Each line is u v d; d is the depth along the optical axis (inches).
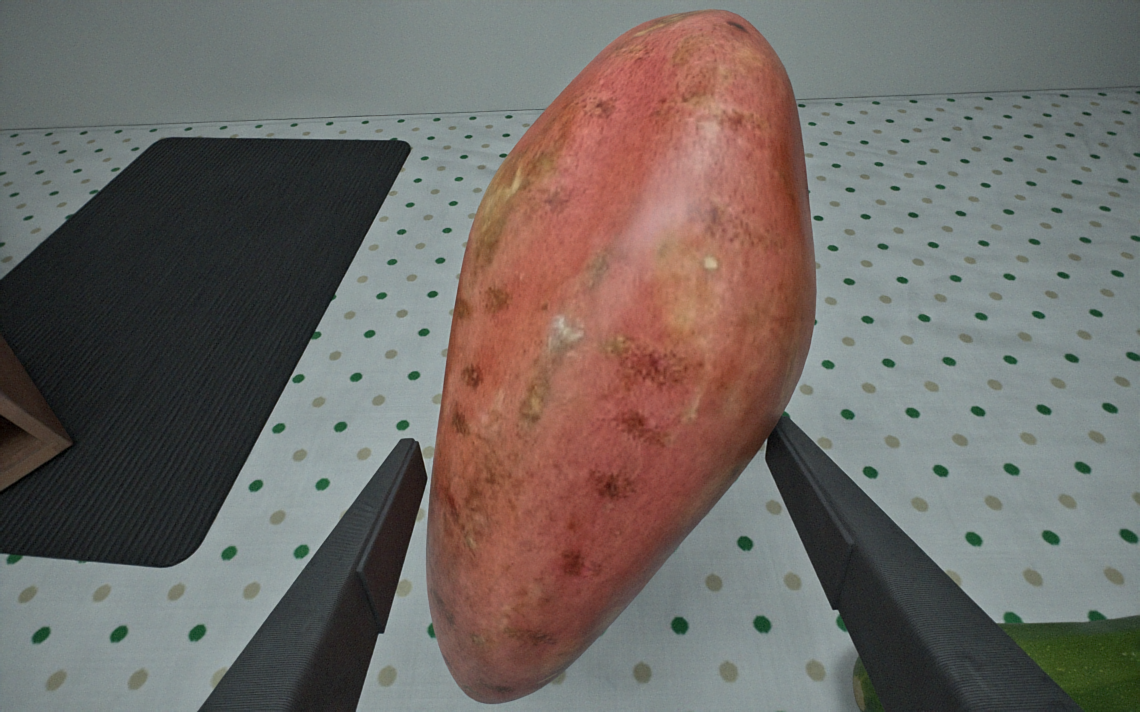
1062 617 10.86
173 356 15.97
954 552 11.74
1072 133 22.24
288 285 17.78
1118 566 11.43
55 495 13.21
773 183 4.43
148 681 10.71
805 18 22.36
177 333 16.57
